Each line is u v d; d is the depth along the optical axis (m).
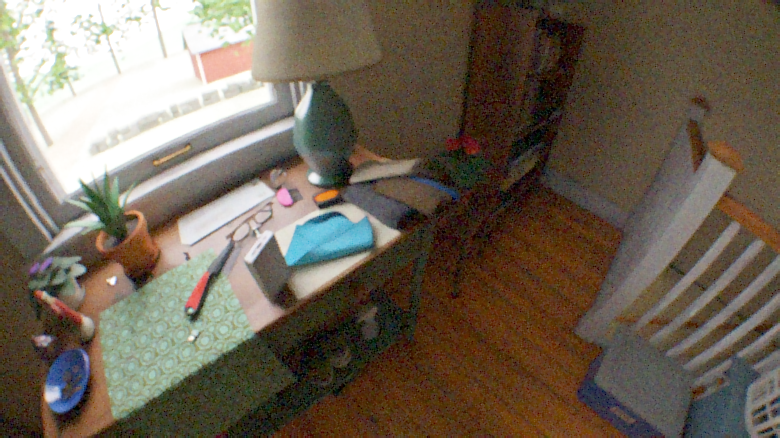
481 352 1.168
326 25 0.408
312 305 0.541
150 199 0.552
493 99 1.164
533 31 0.876
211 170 0.663
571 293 1.372
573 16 1.334
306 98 0.574
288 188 0.702
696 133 0.891
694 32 0.859
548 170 2.015
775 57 0.549
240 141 0.694
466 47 1.112
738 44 0.694
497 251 1.602
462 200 1.171
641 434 0.729
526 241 1.657
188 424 0.384
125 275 0.480
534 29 0.871
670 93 1.126
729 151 0.475
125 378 0.324
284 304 0.463
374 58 0.497
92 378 0.308
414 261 0.793
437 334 1.240
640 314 1.830
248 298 0.467
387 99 0.987
